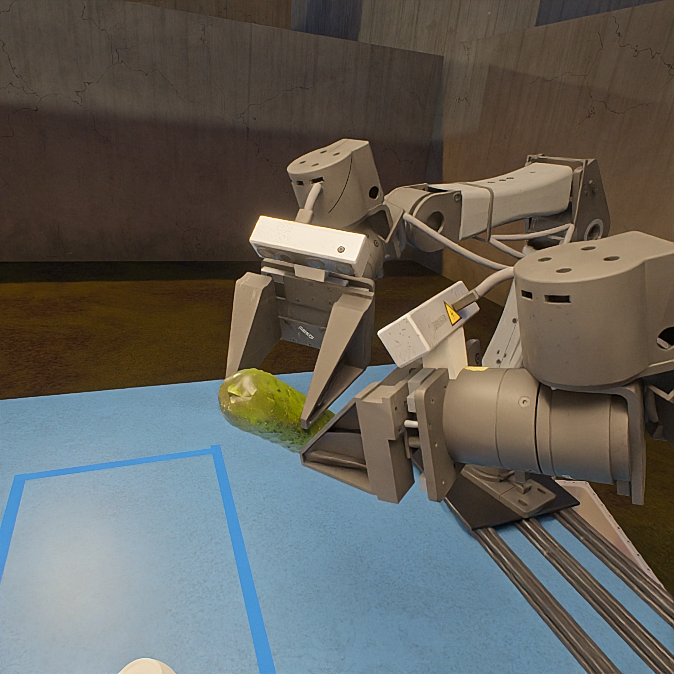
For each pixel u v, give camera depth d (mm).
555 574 638
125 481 726
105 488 709
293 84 4978
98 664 486
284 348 3418
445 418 307
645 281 236
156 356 3131
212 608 551
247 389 357
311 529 671
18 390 2623
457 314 322
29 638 503
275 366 3150
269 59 4818
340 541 656
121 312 3759
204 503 699
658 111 3287
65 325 3446
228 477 754
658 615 596
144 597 556
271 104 4975
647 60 3337
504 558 629
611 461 263
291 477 767
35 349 3073
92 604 543
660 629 579
